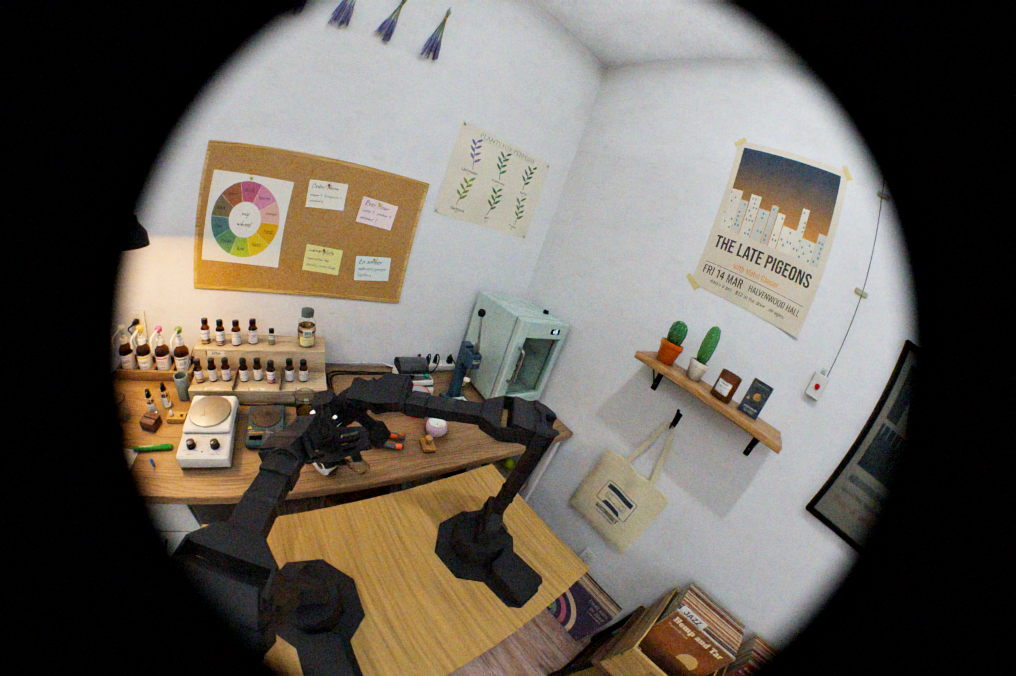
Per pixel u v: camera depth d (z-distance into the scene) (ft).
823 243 1.733
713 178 2.609
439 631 1.312
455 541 1.918
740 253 2.467
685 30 1.962
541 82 3.220
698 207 2.803
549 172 4.146
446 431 3.140
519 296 5.055
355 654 0.952
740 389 2.485
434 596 1.550
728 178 2.467
